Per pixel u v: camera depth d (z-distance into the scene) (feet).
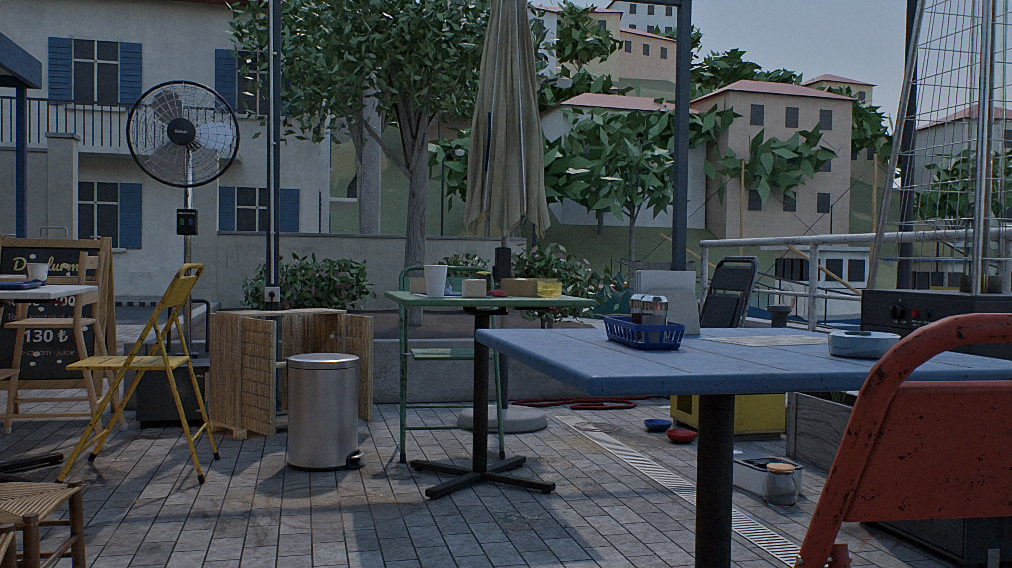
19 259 14.026
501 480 10.698
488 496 10.254
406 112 24.598
